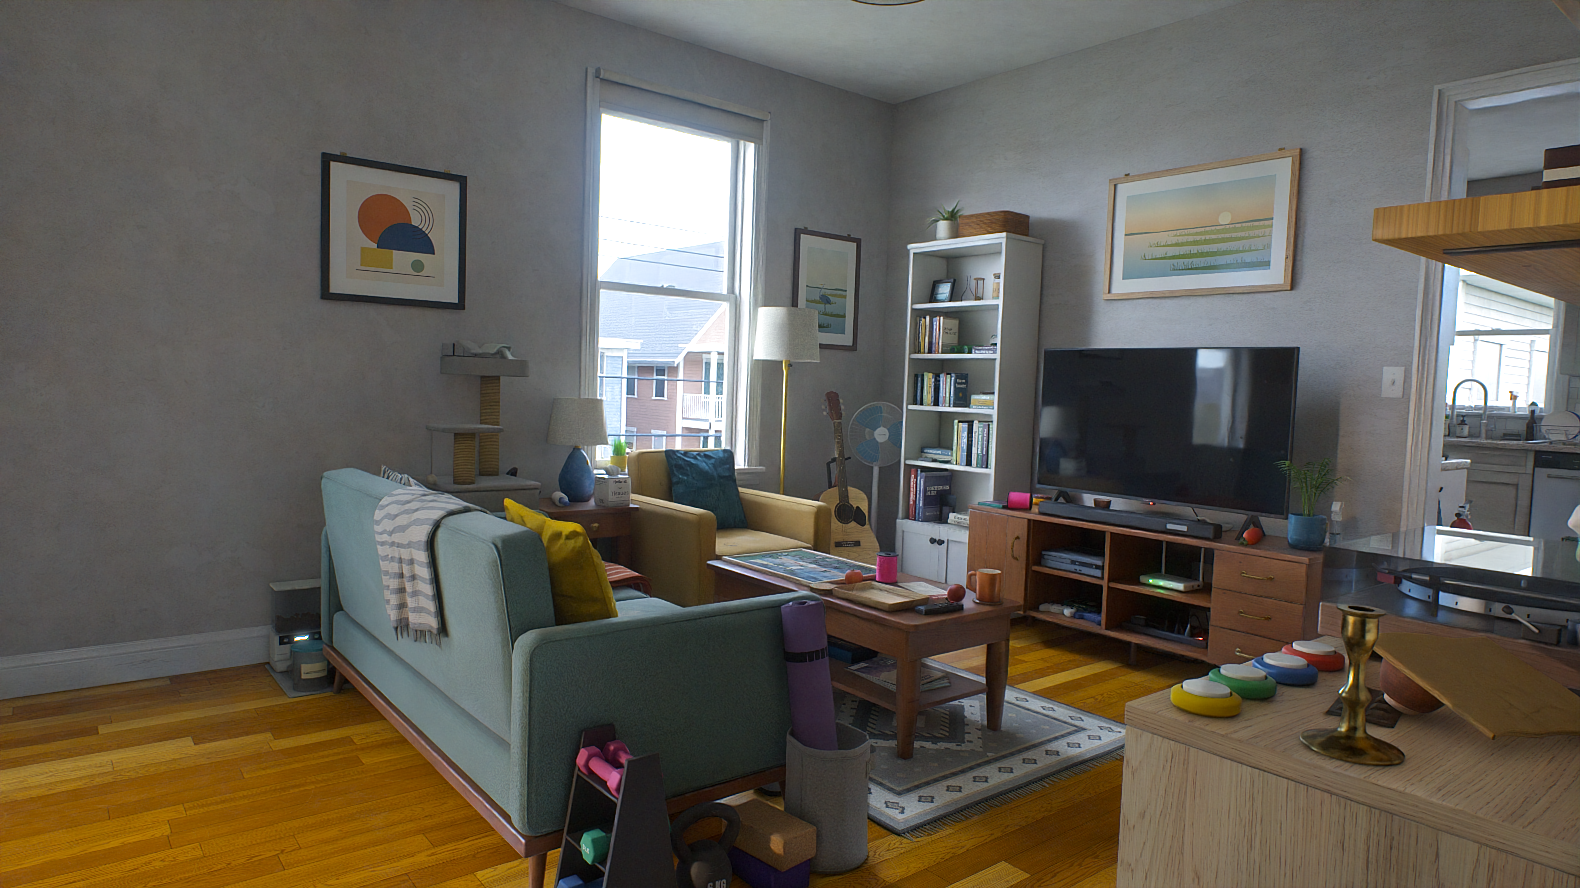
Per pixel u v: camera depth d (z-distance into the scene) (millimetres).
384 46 3694
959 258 5014
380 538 2476
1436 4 3337
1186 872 993
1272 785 923
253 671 3461
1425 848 822
